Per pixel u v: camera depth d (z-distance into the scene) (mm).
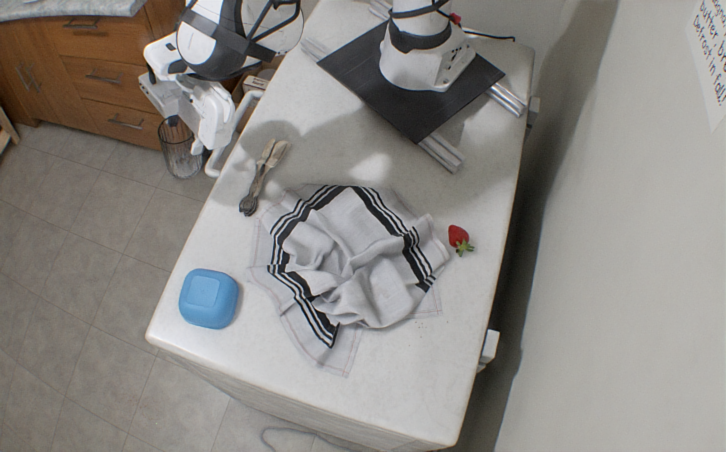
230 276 850
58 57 1470
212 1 500
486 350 838
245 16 523
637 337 474
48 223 1848
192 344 819
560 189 1007
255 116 1028
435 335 839
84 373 1590
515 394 885
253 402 1267
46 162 1983
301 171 971
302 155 987
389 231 917
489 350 838
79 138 2039
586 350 615
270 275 841
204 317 804
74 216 1865
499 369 1081
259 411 1574
